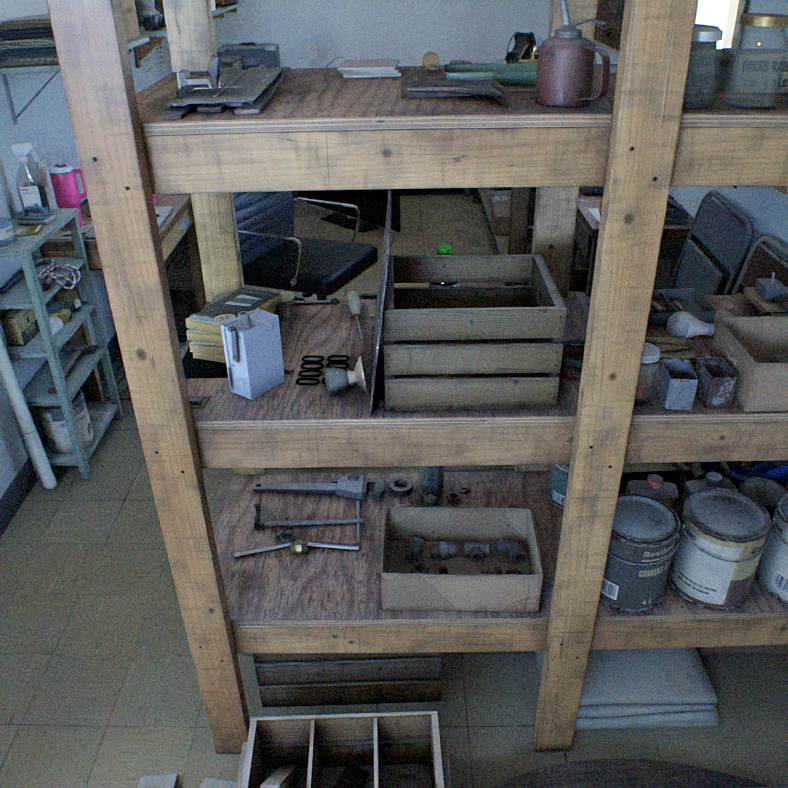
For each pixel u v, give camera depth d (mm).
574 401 1397
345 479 2010
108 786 1750
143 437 1339
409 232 5053
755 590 1671
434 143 1111
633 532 1562
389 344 1318
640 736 1839
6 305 2421
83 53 1011
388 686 1903
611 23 4084
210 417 1374
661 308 1696
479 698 1948
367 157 1122
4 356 2440
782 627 1640
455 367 1331
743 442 1384
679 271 2896
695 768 1714
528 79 1300
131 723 1898
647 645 1668
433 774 1657
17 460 2653
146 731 1878
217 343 1527
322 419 1362
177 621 2190
